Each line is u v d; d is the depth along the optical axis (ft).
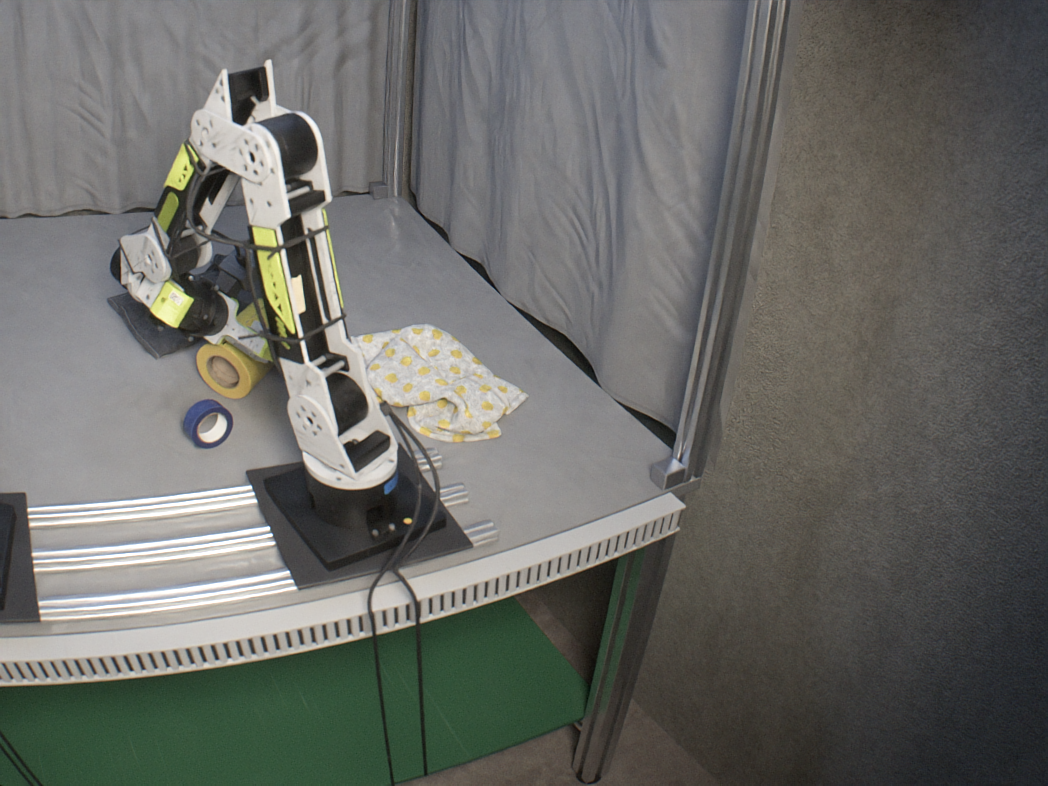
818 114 3.156
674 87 3.158
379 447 2.392
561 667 3.687
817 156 3.157
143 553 2.020
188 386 3.070
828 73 3.115
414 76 5.427
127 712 2.714
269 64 2.460
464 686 3.471
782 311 3.288
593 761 3.265
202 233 2.263
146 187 4.643
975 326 2.522
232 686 3.132
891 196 2.858
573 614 4.649
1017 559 2.225
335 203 5.188
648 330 3.305
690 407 2.878
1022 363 2.350
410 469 2.719
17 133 4.154
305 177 2.422
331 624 2.020
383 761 2.850
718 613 3.506
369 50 5.278
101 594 1.785
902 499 2.694
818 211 3.147
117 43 4.414
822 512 3.022
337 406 2.327
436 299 4.173
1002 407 2.392
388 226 4.964
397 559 2.246
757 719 3.188
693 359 2.858
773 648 3.165
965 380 2.532
